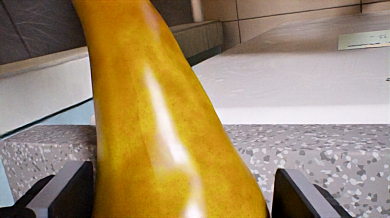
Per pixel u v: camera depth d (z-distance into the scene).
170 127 0.107
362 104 0.230
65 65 0.550
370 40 0.467
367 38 0.488
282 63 0.406
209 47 1.032
